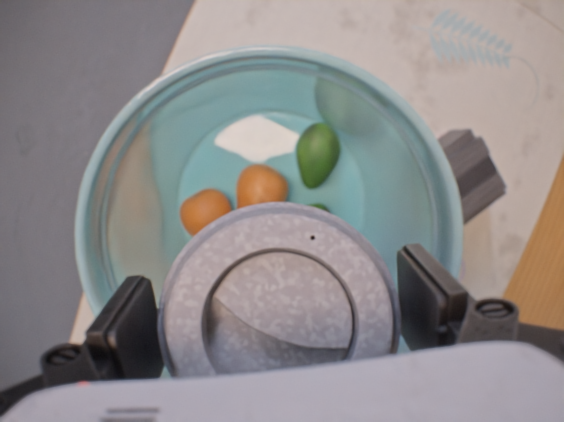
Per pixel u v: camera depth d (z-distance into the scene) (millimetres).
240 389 63
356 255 119
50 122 1411
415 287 117
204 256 118
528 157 607
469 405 51
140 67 1398
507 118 598
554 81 592
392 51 582
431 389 57
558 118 600
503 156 606
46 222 1457
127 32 1380
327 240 120
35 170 1431
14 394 82
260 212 127
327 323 119
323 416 54
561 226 624
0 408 76
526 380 55
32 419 56
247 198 532
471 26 579
